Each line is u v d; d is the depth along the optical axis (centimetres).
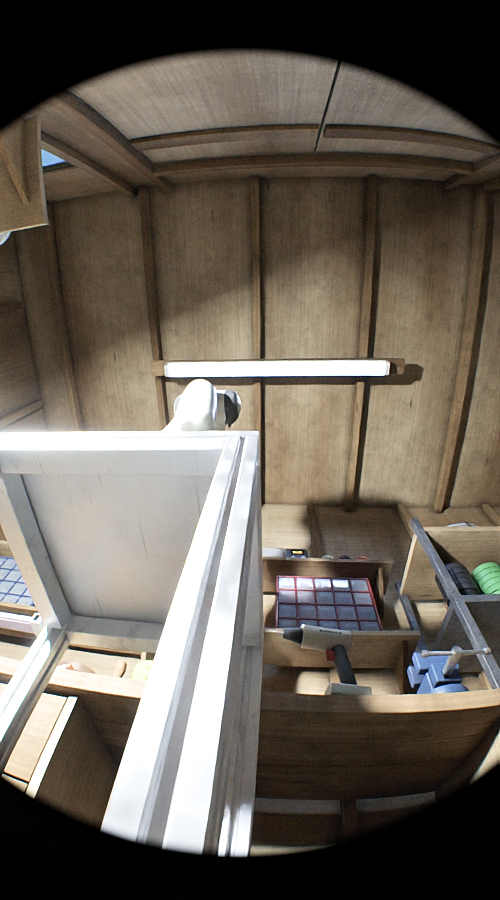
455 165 130.6
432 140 108.8
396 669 122.6
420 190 165.2
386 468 223.8
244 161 139.6
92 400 225.5
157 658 16.8
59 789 58.4
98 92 77.7
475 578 127.3
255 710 45.1
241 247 185.0
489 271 175.7
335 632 92.2
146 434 45.2
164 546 52.3
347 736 68.6
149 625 59.1
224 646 17.3
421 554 144.5
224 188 174.6
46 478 49.2
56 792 57.1
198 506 48.7
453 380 199.6
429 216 169.5
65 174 141.7
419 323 190.3
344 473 227.8
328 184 169.3
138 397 221.9
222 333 202.8
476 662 117.6
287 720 67.2
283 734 69.9
